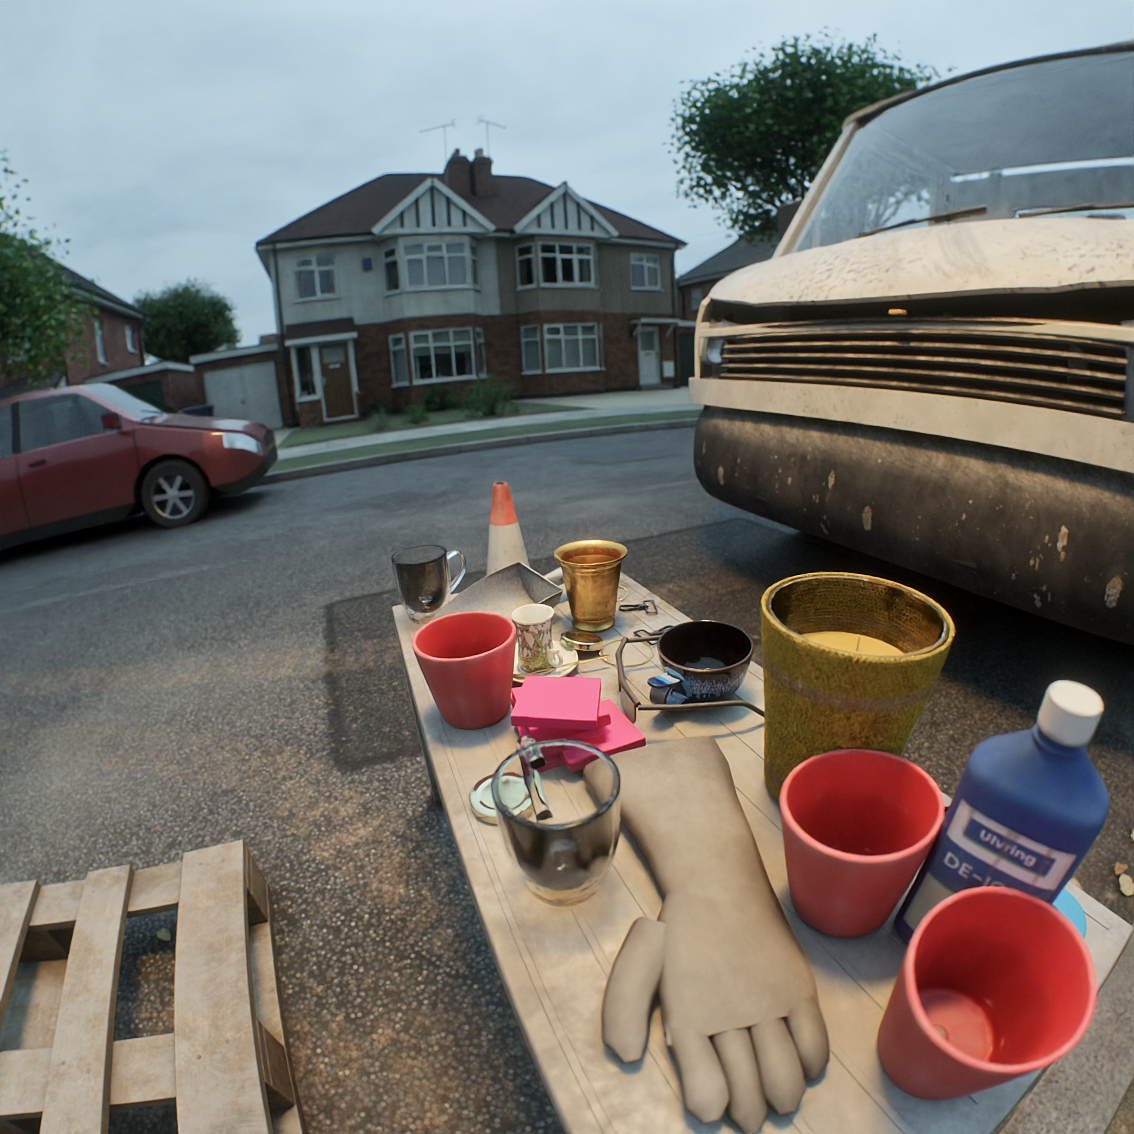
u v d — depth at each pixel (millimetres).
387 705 1436
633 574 2258
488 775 461
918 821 286
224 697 1467
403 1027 603
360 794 1098
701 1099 184
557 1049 236
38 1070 314
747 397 1699
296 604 2141
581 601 717
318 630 1900
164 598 2276
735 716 534
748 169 9264
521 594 829
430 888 862
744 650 566
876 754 325
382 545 2858
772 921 285
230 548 3021
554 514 3237
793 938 274
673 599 1998
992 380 950
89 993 440
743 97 8058
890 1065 180
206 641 1830
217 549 3023
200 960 546
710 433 1958
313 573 2496
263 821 1000
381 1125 452
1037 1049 133
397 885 866
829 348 1429
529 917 329
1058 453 837
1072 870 176
